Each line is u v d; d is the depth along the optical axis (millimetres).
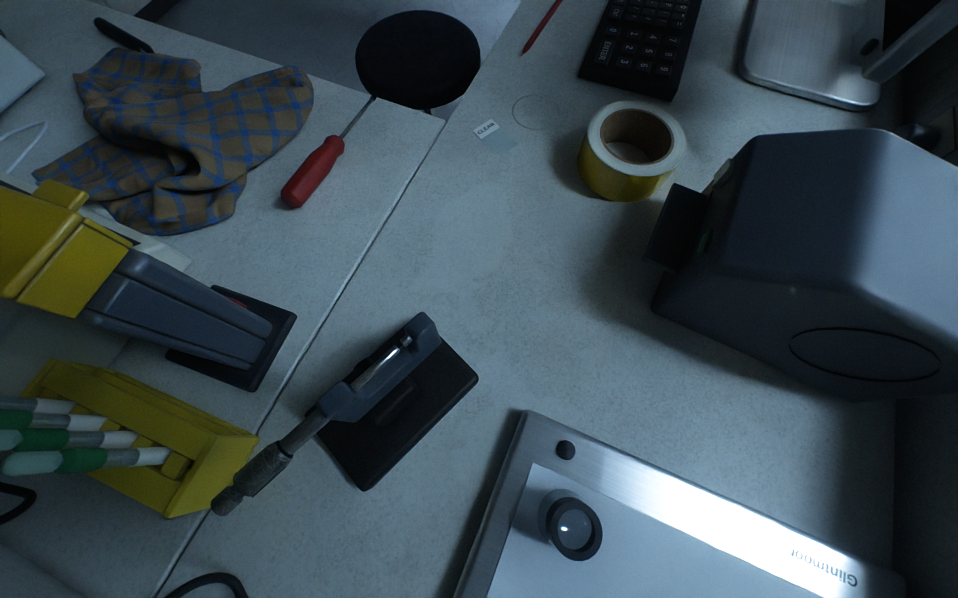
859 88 480
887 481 324
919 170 268
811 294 250
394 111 484
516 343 370
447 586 298
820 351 297
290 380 358
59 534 312
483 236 415
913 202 257
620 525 294
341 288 394
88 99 476
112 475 276
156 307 239
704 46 527
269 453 220
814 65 496
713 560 285
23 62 474
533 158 455
